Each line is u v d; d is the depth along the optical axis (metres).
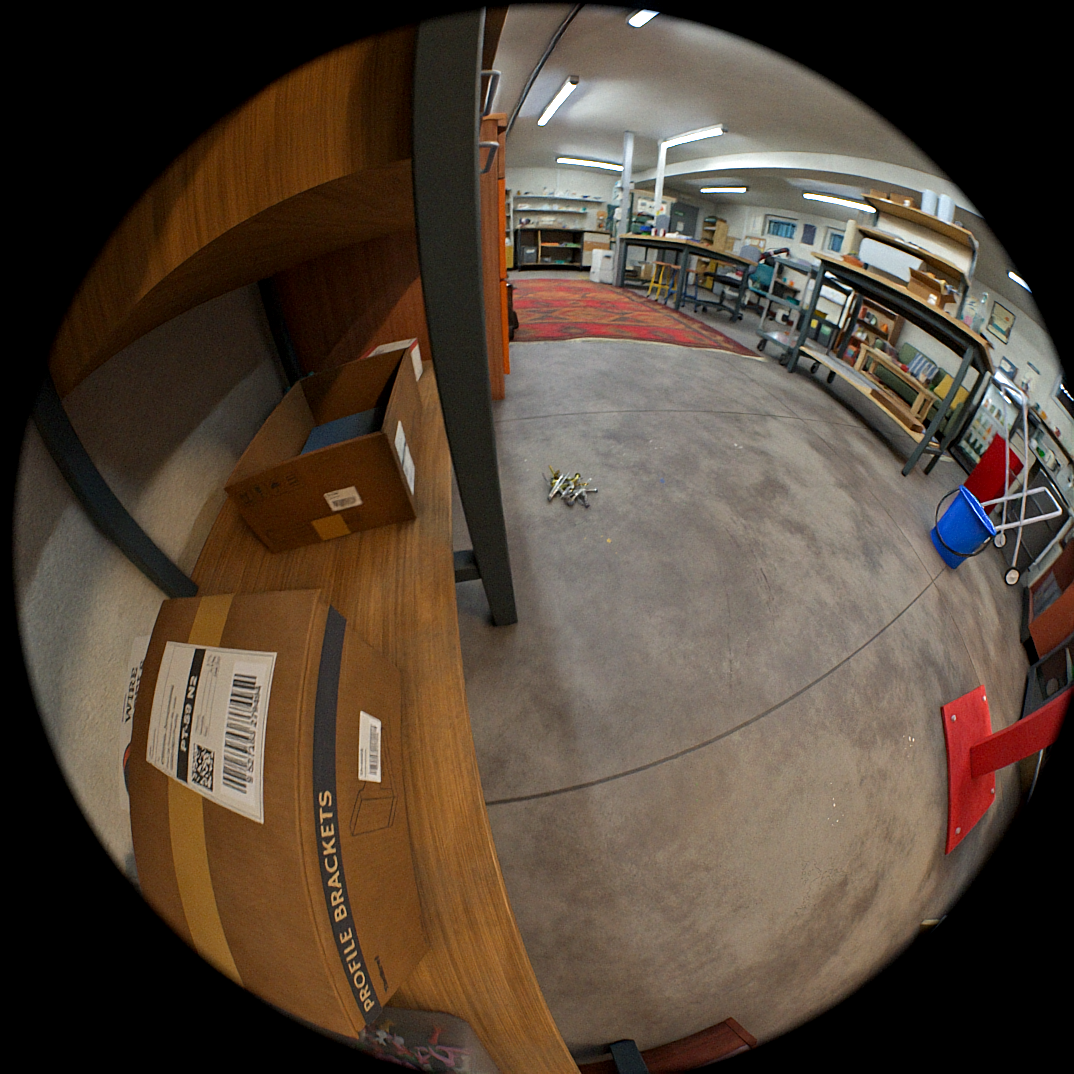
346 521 0.383
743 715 0.436
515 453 0.835
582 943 0.213
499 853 0.312
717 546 0.659
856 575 0.612
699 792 0.364
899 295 0.617
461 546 0.643
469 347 0.194
